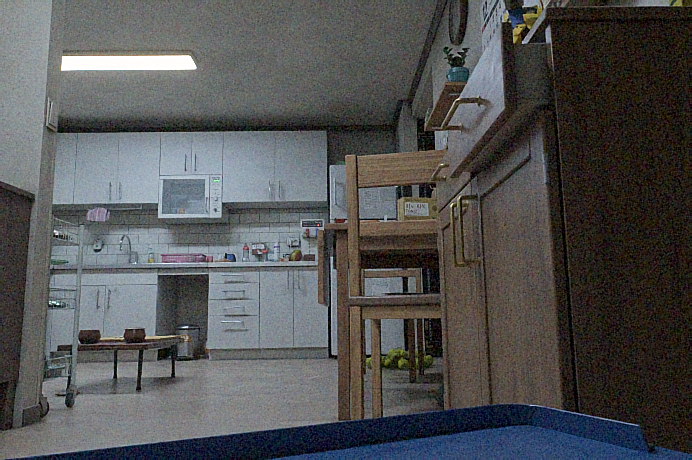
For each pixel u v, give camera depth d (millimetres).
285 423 1923
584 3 1330
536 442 281
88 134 5146
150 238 5322
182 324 4789
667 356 670
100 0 3261
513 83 733
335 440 279
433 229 1586
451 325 1342
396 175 1620
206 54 3956
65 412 2215
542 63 750
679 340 674
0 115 2102
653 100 721
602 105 718
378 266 2959
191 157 5133
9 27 2157
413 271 3460
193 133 5164
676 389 665
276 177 5112
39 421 2031
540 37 779
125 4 3307
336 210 4692
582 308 678
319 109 5055
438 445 278
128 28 3583
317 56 4013
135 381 3237
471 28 2665
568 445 274
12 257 1924
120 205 5149
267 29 3622
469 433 305
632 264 687
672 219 697
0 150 2081
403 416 298
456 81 2539
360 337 1592
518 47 753
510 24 746
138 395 2661
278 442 266
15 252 1942
